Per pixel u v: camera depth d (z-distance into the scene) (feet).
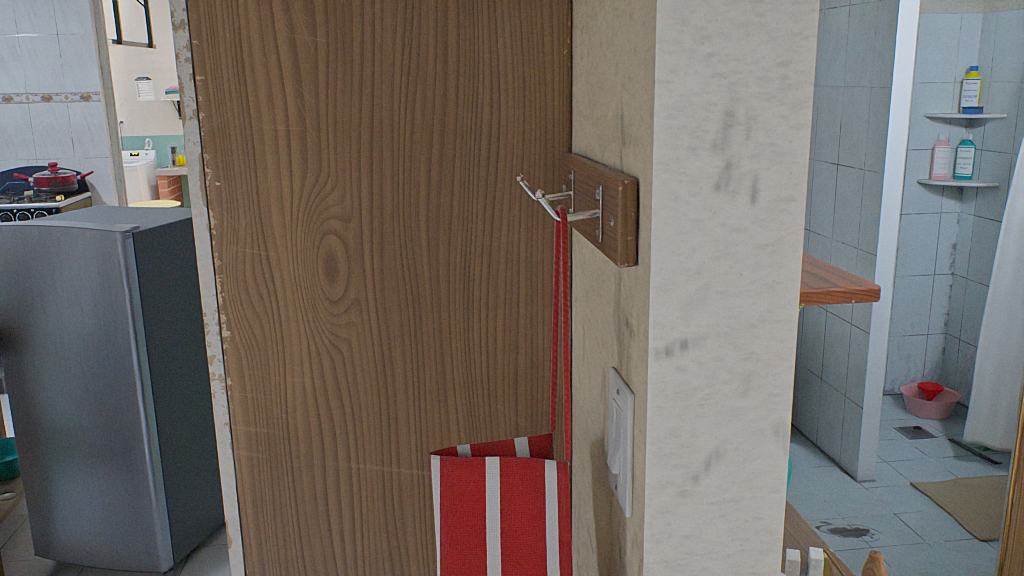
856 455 10.931
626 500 2.392
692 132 2.041
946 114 12.436
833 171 11.179
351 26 2.814
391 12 2.819
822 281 2.807
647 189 2.104
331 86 2.851
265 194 2.908
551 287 3.117
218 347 3.020
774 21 2.002
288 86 2.834
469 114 2.931
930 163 12.974
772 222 2.121
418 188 2.969
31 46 14.848
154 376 8.517
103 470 8.609
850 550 9.367
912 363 13.762
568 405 2.355
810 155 11.791
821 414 11.823
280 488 3.170
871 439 10.824
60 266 8.123
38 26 14.787
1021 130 11.846
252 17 2.769
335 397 3.113
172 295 8.743
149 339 8.418
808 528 4.174
